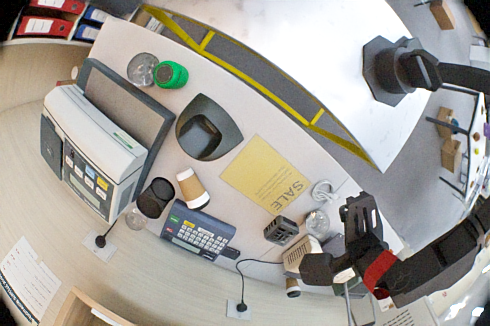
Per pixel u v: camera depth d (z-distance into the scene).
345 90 0.327
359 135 0.374
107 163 0.233
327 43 0.279
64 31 0.202
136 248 0.450
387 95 0.310
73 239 0.287
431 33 0.544
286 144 0.384
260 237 0.518
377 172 1.398
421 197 1.575
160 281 0.416
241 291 0.572
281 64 0.311
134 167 0.289
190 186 0.376
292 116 1.204
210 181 0.429
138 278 0.372
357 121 0.358
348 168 1.384
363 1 0.199
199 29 0.909
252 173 0.416
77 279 0.216
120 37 0.252
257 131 0.372
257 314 0.505
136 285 0.349
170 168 0.414
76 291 0.092
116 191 0.257
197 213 0.448
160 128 0.313
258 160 0.401
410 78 0.213
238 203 0.458
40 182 0.267
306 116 1.199
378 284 0.128
